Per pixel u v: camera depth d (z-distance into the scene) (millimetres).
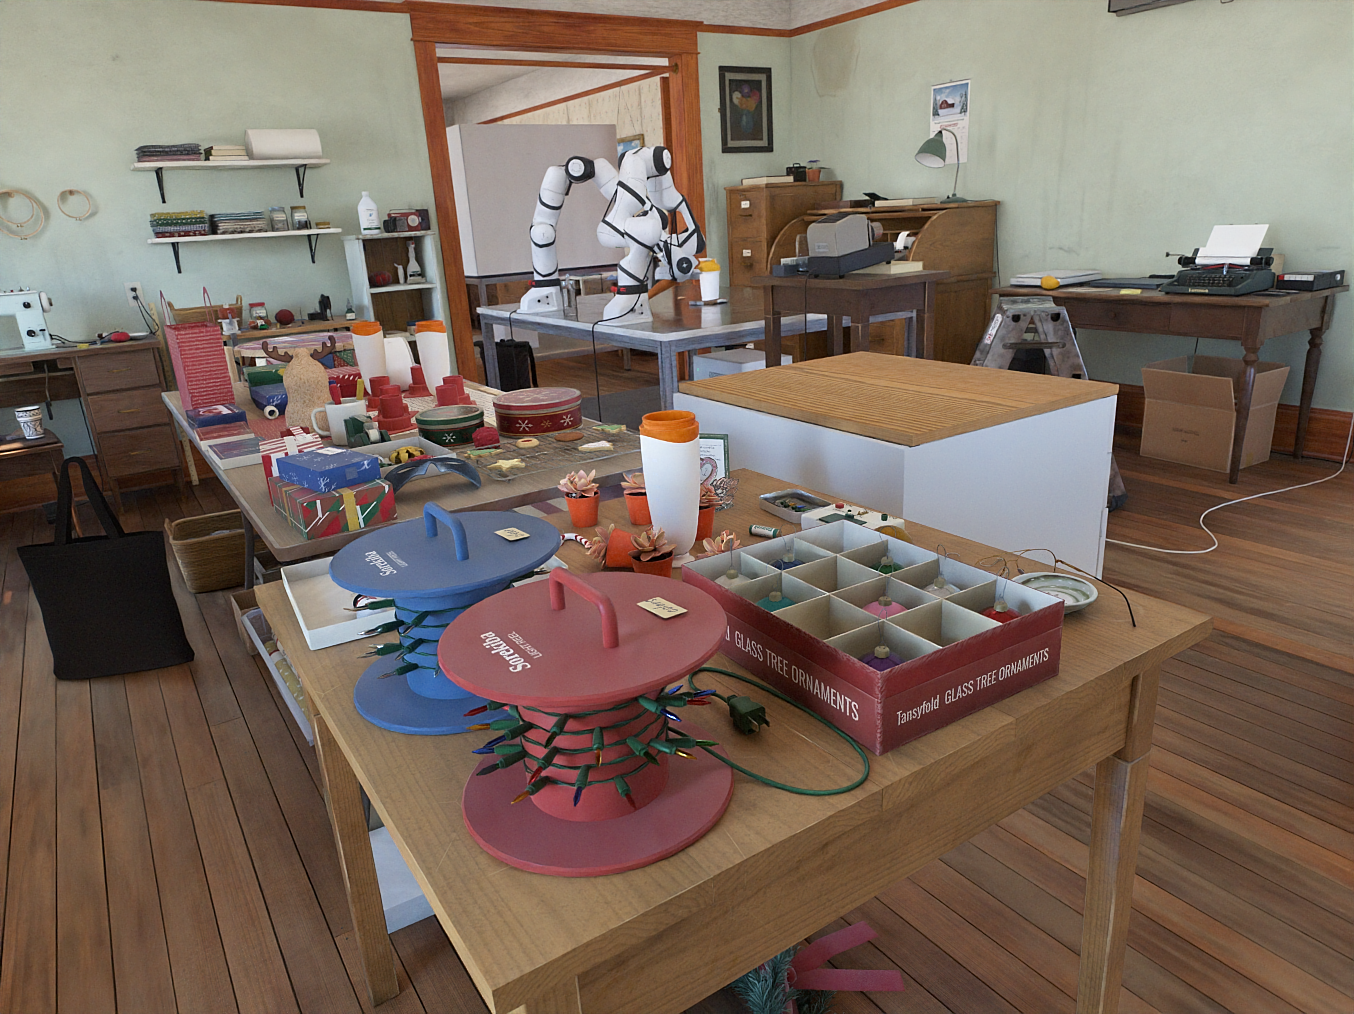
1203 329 3664
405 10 4780
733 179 6154
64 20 4036
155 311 4477
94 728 2347
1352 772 1883
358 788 1338
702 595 770
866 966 1476
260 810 1970
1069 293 4078
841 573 1038
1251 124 3951
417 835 724
